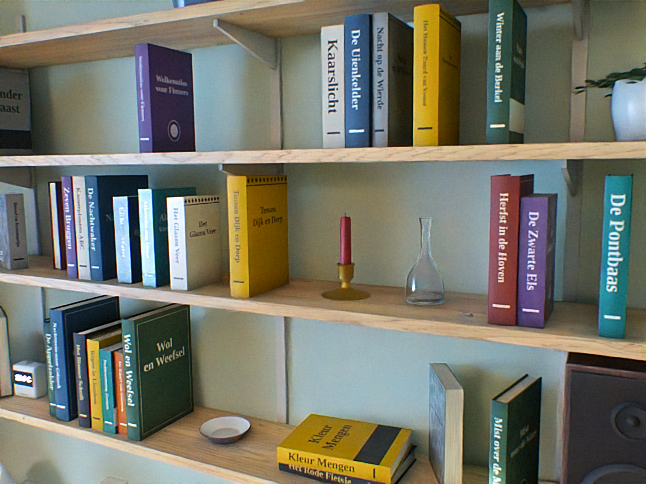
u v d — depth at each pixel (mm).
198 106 1383
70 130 1581
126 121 1488
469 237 1133
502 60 861
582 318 939
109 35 1208
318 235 1280
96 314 1439
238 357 1415
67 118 1580
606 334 835
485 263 1125
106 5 1474
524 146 841
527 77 1054
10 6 1630
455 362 1174
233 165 1148
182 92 1244
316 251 1286
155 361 1310
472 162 1114
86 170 1571
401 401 1237
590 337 837
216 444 1261
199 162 1102
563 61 1025
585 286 1050
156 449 1242
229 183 1095
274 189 1169
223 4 1039
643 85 816
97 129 1536
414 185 1170
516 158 848
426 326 938
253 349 1393
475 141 1107
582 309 996
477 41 1085
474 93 1098
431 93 908
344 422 1222
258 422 1367
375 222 1217
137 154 1168
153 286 1213
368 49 949
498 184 881
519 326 897
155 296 1190
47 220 1662
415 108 924
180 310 1375
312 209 1279
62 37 1224
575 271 1044
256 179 1111
